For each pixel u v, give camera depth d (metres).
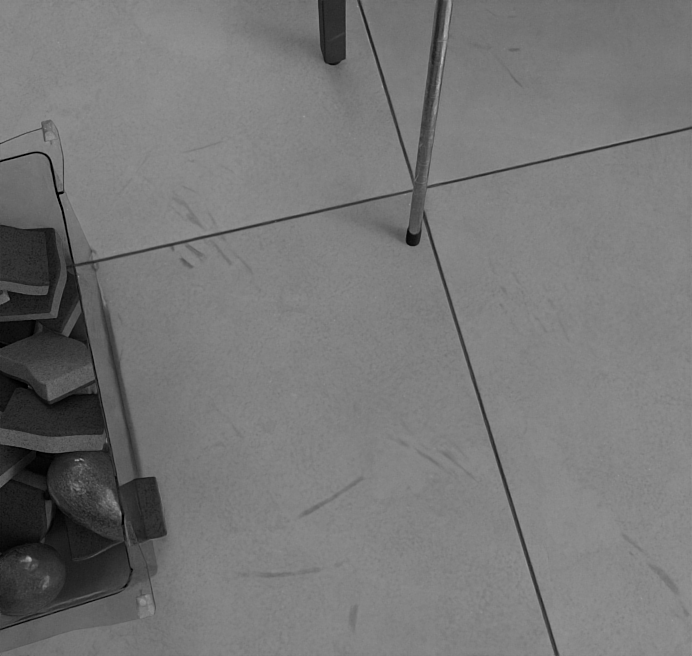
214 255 0.886
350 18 0.988
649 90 0.946
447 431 0.817
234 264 0.882
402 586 0.769
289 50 0.974
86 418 0.712
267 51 0.974
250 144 0.932
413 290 0.868
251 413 0.827
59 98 0.957
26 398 0.724
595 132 0.929
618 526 0.784
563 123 0.934
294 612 0.763
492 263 0.877
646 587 0.765
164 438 0.820
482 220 0.895
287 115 0.944
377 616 0.761
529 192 0.905
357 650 0.751
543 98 0.945
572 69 0.958
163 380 0.840
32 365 0.728
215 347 0.851
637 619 0.756
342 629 0.758
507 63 0.962
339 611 0.763
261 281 0.875
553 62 0.962
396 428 0.819
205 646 0.755
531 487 0.798
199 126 0.941
